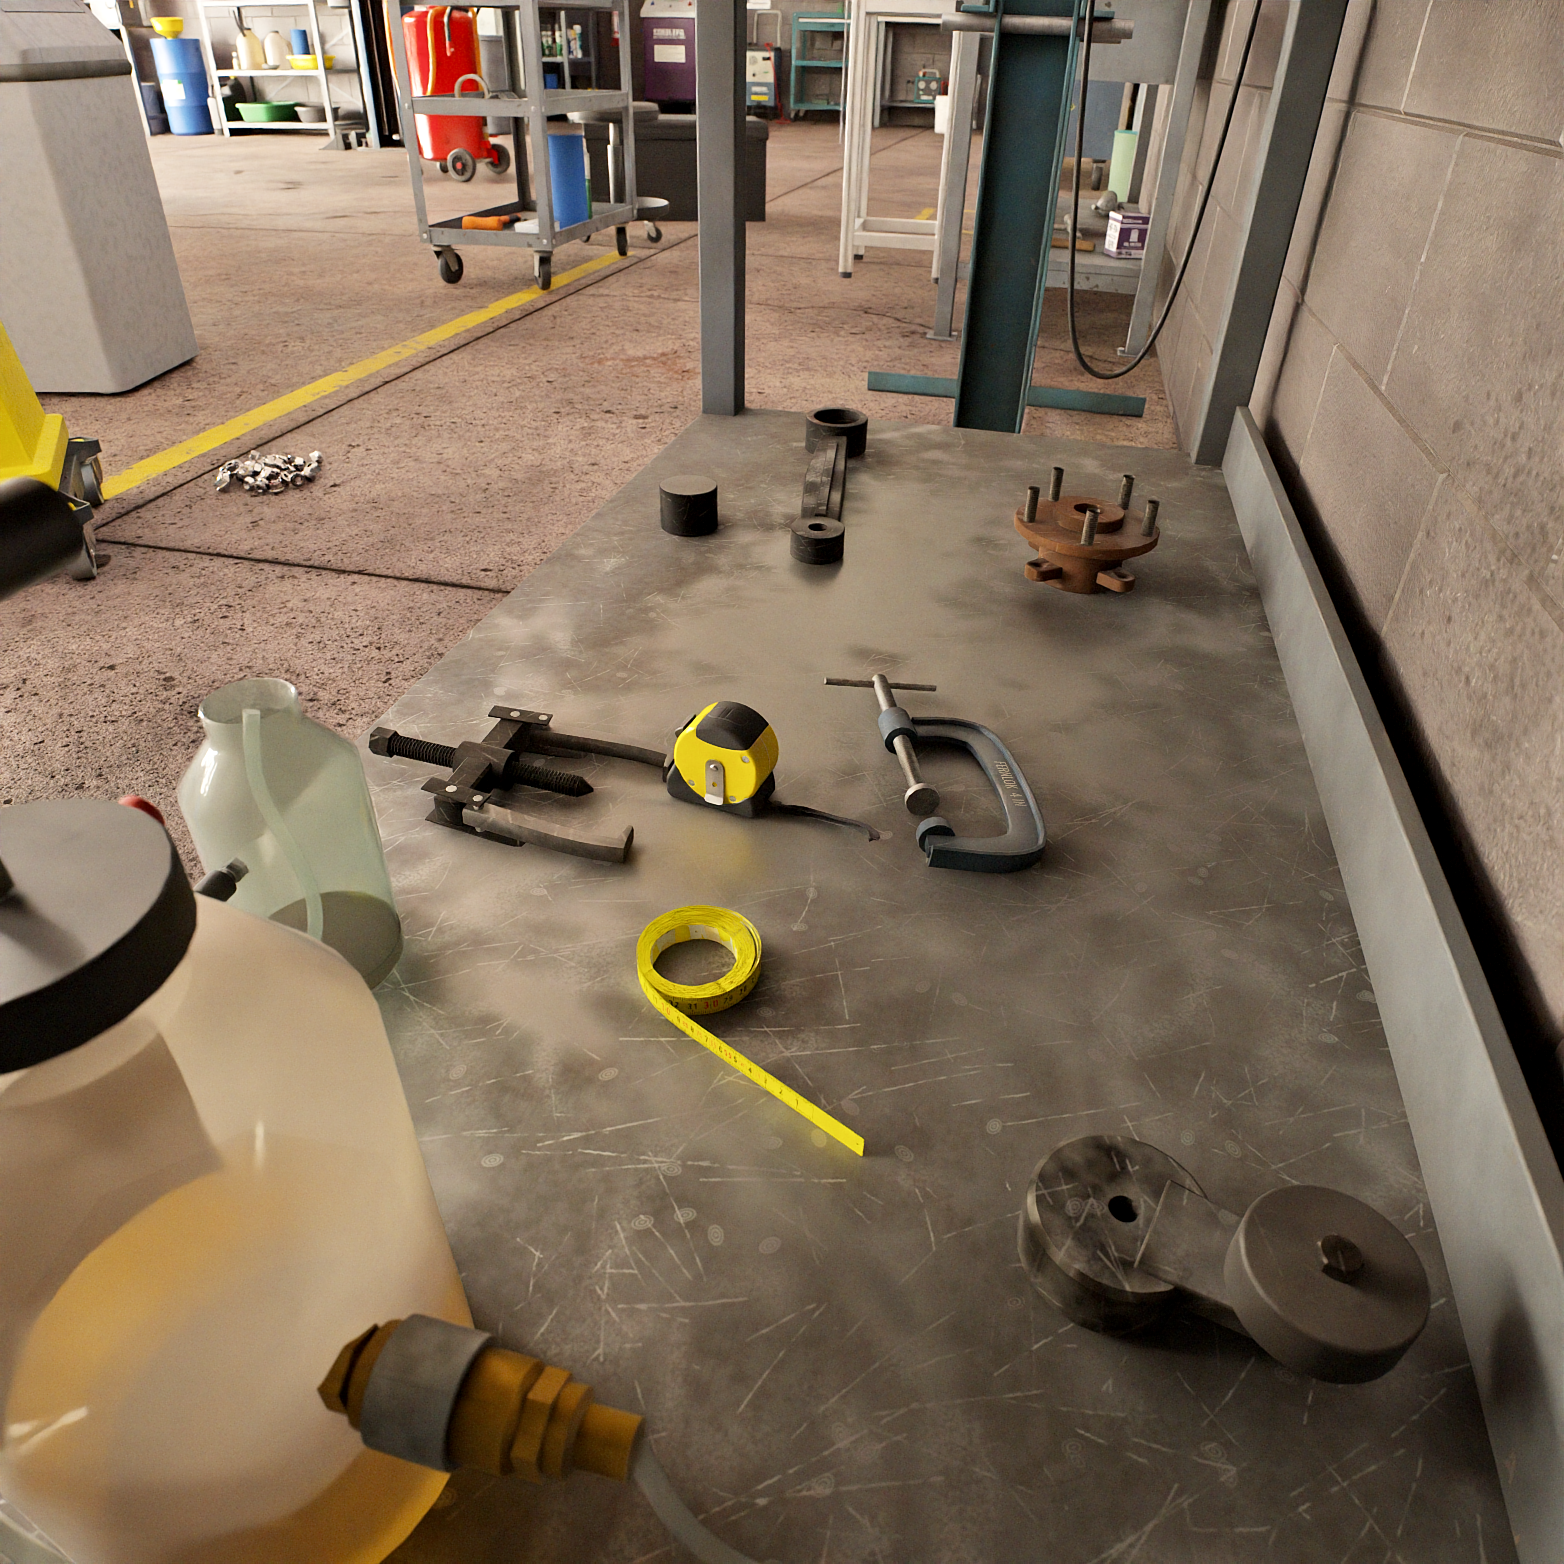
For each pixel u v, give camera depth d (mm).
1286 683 872
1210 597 1007
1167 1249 421
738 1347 422
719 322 1369
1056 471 1022
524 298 3093
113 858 253
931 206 5074
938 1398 407
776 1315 433
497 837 682
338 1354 288
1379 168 961
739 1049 547
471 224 3213
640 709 815
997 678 868
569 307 3002
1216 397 1277
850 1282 445
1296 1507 375
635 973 589
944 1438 395
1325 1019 572
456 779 690
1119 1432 397
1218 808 729
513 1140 499
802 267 3603
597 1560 358
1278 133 1111
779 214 4690
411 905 629
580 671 861
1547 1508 349
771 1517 371
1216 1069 543
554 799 719
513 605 955
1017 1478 383
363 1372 281
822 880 658
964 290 3347
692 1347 421
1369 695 706
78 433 2030
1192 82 2339
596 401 2241
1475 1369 413
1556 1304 368
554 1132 503
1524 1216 400
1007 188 1545
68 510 233
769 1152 497
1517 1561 359
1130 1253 422
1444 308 754
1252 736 806
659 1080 530
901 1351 422
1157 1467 387
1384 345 881
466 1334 292
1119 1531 369
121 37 8232
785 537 1096
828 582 1010
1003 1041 556
